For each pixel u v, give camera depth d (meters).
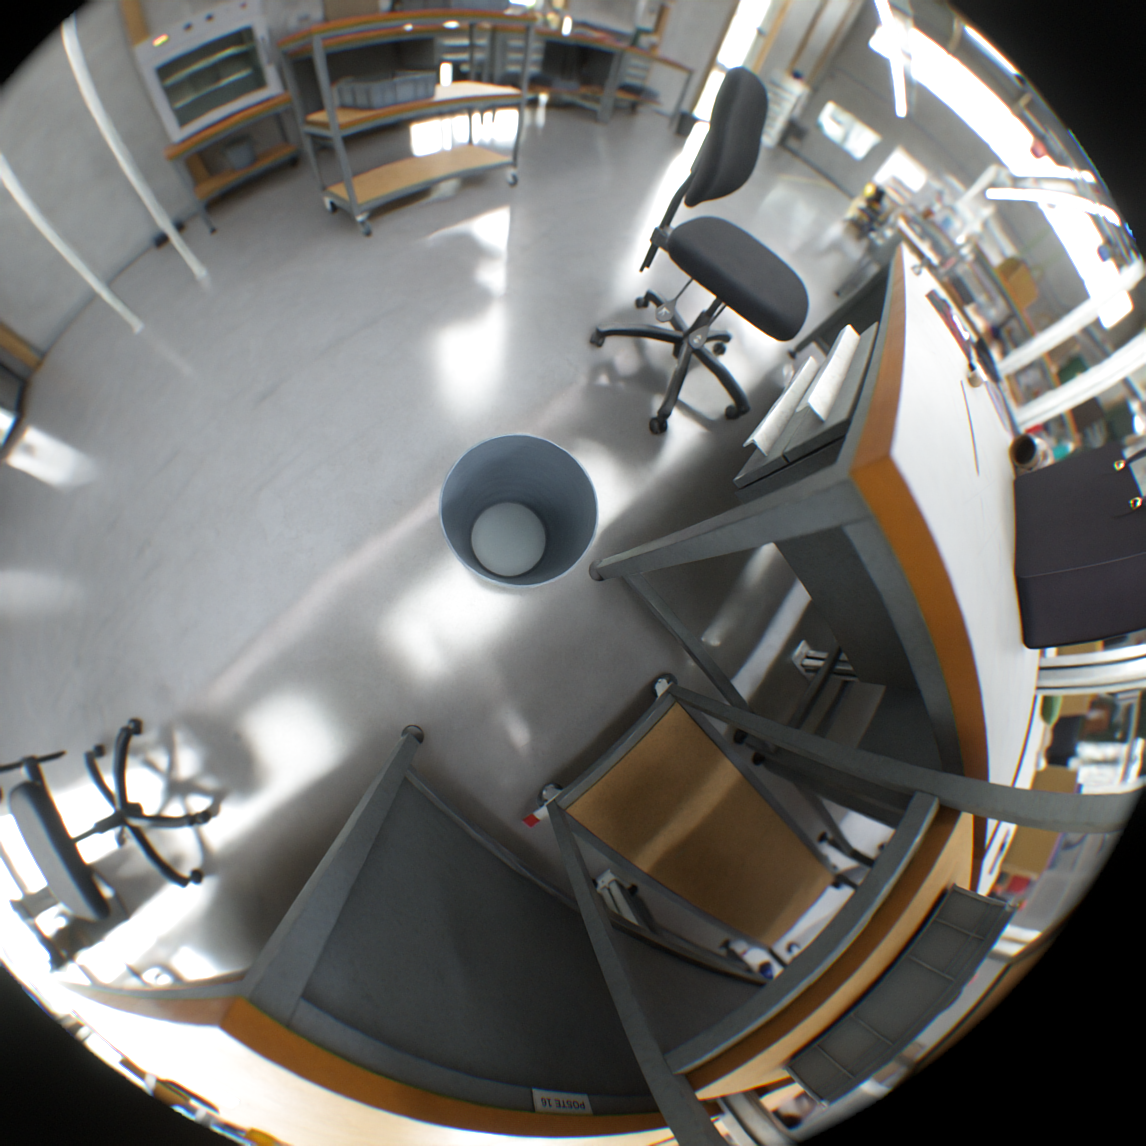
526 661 0.805
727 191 0.539
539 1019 0.161
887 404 0.173
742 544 0.338
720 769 0.642
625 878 0.661
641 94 1.880
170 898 0.394
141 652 0.659
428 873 0.355
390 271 1.082
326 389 0.930
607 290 1.153
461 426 0.939
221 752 0.636
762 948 0.454
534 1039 0.124
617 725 0.783
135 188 0.689
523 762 0.740
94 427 0.798
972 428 0.189
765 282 0.587
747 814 0.611
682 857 0.574
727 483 0.989
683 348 0.920
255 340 0.956
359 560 0.822
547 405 0.983
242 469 0.842
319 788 0.659
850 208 3.240
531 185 1.363
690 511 0.949
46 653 0.539
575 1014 0.185
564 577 0.865
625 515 0.923
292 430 0.887
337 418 0.909
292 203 1.216
